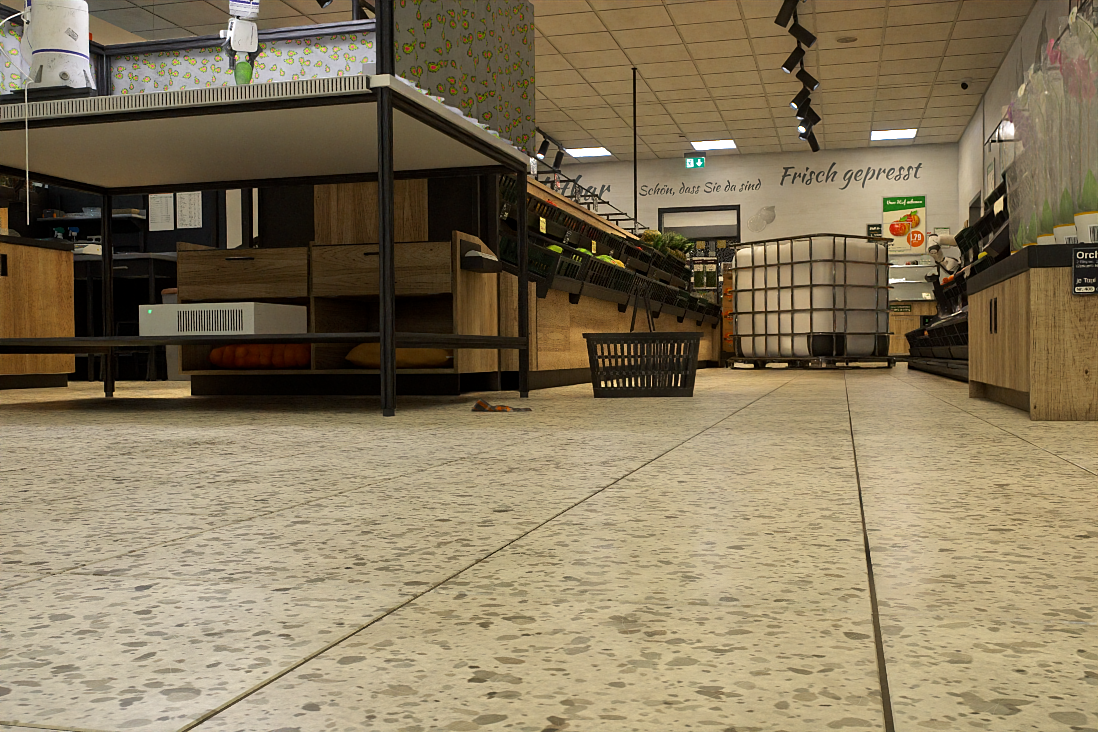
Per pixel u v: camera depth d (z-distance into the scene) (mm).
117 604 730
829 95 13024
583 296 5811
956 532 985
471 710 505
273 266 4561
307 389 4619
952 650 598
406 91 3035
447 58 3303
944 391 4370
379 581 796
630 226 17329
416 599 737
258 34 4446
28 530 1049
